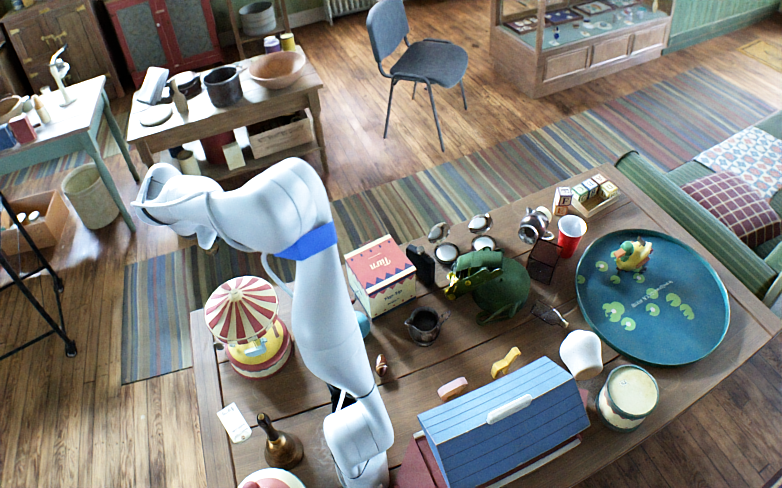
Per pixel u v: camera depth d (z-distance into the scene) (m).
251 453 0.917
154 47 4.187
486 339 1.061
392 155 2.933
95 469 1.538
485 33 4.159
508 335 1.056
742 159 1.721
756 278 1.068
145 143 2.439
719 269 1.037
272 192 0.526
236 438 0.949
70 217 2.899
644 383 0.795
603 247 1.198
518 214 1.374
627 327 0.985
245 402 1.024
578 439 0.781
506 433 0.719
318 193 0.561
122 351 2.008
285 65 2.688
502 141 2.864
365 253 1.193
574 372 0.887
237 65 2.873
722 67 3.116
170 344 2.021
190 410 1.742
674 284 1.041
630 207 1.297
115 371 1.924
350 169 2.887
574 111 2.988
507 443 0.710
